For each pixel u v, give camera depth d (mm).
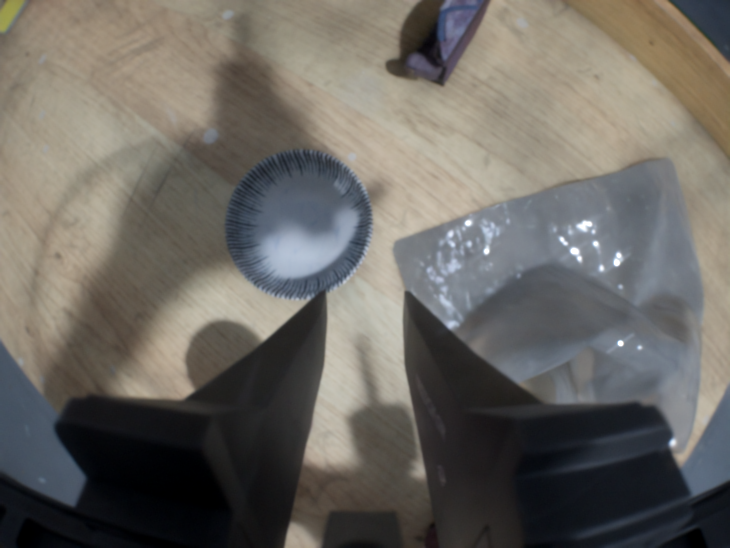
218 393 74
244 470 62
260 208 325
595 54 334
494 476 56
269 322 334
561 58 334
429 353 92
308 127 338
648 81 332
